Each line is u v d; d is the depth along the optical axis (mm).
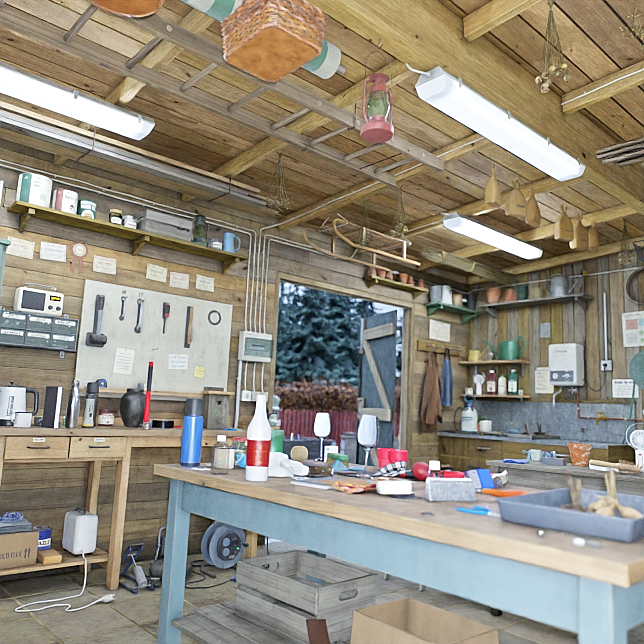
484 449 5757
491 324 6500
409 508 1561
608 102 3266
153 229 3988
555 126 3131
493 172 3741
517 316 6281
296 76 3032
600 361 5579
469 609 3275
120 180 4077
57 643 2577
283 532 1850
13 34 2716
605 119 3440
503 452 5572
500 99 2774
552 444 5231
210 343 4414
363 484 1958
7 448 3016
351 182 4281
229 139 3666
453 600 3419
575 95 3139
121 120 3084
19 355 3557
